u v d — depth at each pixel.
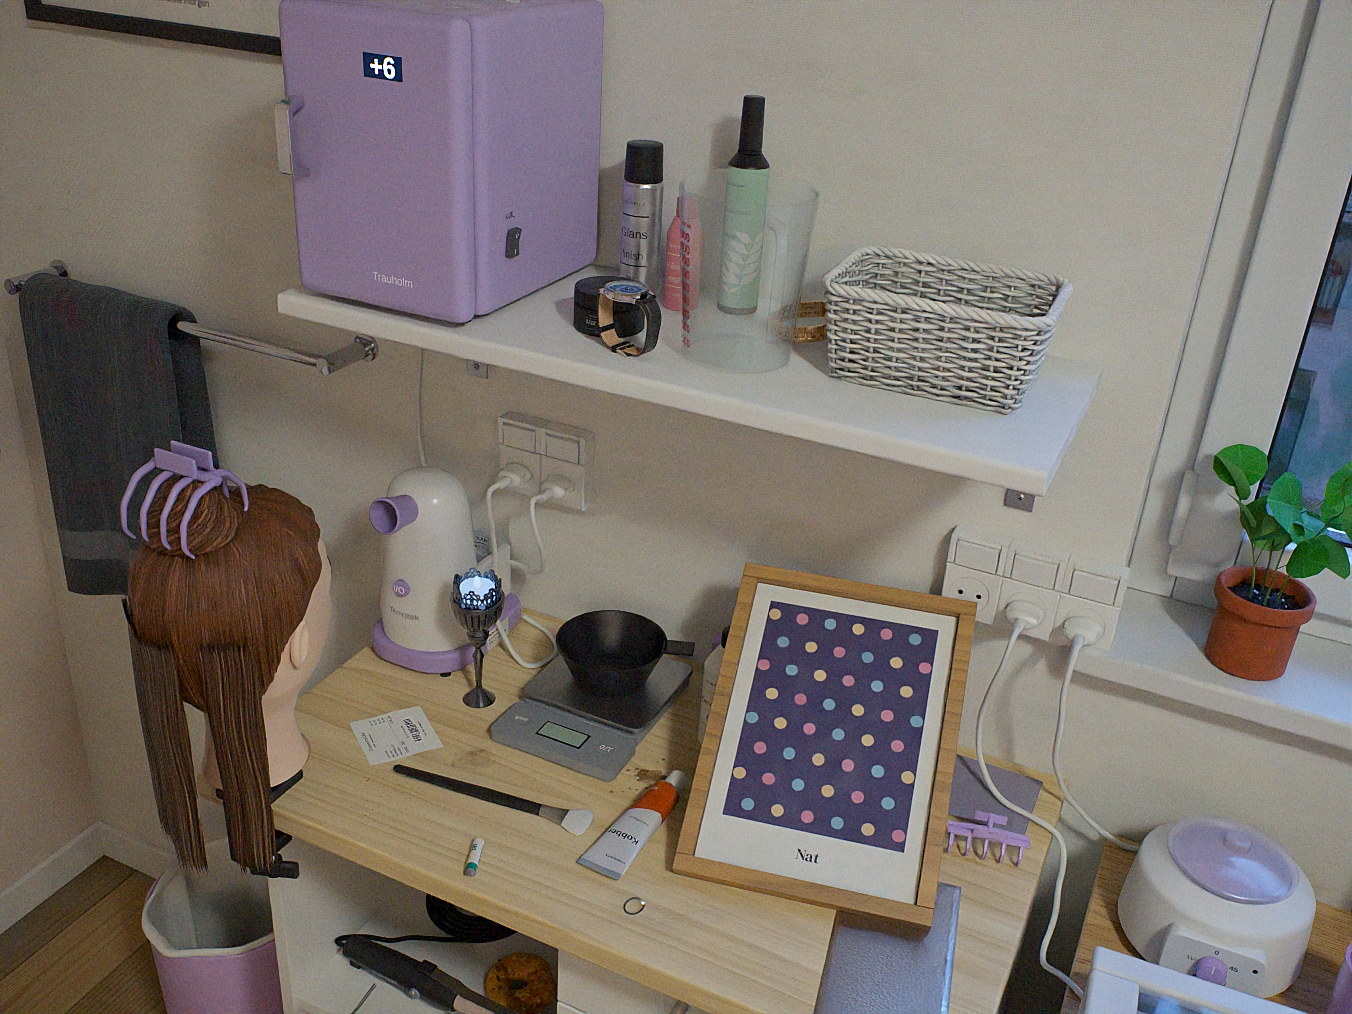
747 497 1.406
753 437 1.373
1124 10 1.056
